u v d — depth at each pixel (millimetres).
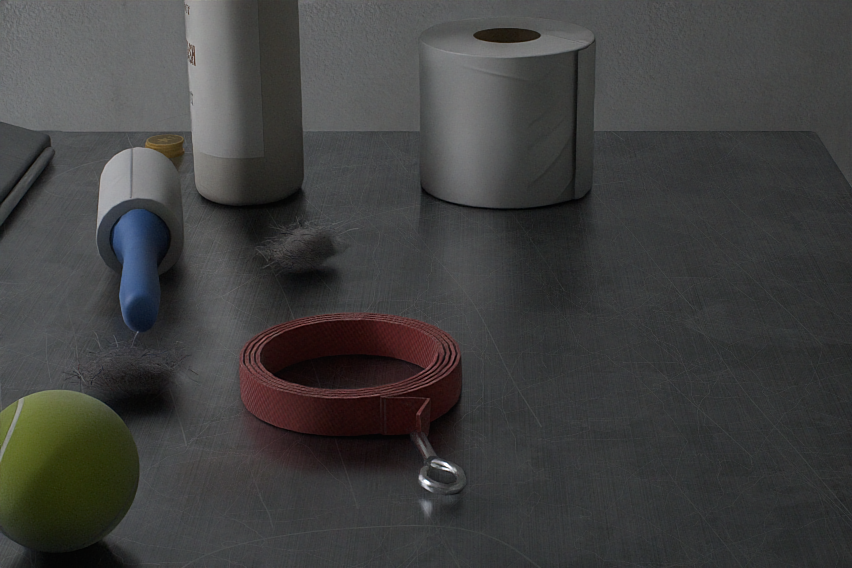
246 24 1098
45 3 1427
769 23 1417
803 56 1426
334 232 1049
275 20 1109
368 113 1452
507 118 1113
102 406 720
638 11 1416
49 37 1437
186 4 1119
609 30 1422
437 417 844
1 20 1433
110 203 1012
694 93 1439
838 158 1455
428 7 1420
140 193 1012
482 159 1126
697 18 1417
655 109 1445
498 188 1130
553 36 1148
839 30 1417
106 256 1014
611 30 1422
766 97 1439
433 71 1129
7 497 695
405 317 912
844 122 1444
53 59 1443
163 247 1007
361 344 914
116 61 1442
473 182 1133
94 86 1450
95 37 1436
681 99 1441
